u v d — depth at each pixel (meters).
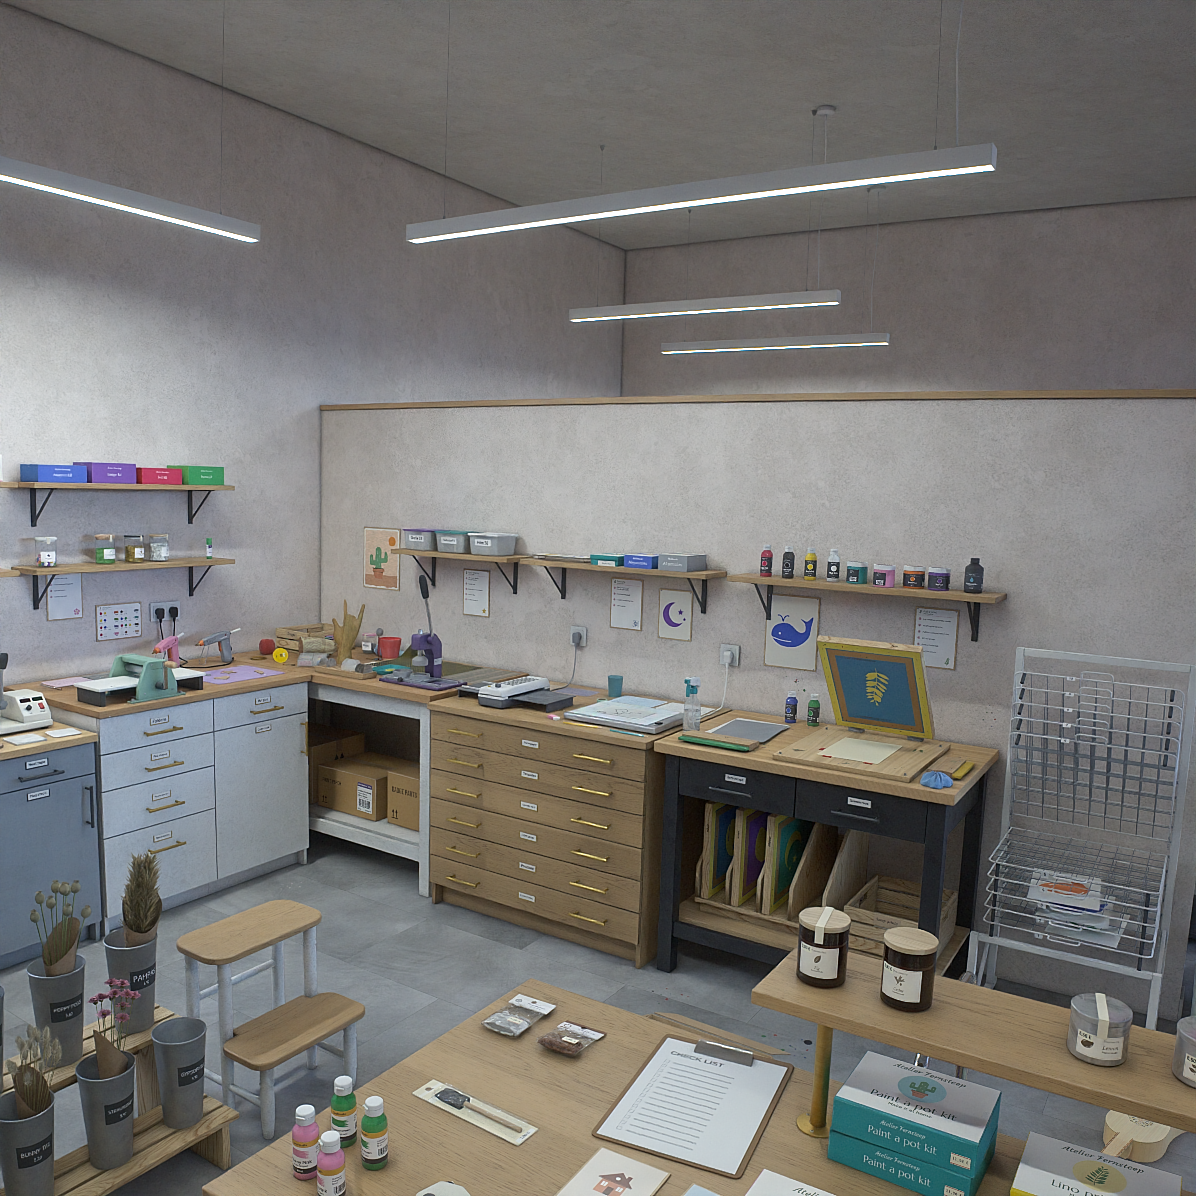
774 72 4.281
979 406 3.554
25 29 3.806
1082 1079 1.208
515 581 4.702
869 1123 1.376
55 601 4.159
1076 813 3.489
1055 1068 1.233
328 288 5.258
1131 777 3.206
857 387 6.816
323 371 5.285
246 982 3.470
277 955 2.997
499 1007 1.821
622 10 3.760
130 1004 2.499
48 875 3.521
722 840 3.758
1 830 3.364
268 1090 2.607
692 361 7.454
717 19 3.805
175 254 4.482
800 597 3.968
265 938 2.762
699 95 4.574
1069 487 3.419
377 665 4.743
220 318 4.719
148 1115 2.480
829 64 4.172
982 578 3.506
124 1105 2.269
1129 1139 2.618
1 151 3.788
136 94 4.236
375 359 5.592
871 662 3.443
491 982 3.549
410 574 5.053
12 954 3.490
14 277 3.887
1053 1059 1.254
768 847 3.551
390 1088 1.557
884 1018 1.352
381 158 5.480
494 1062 1.642
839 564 3.774
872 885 3.656
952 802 3.033
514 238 6.526
